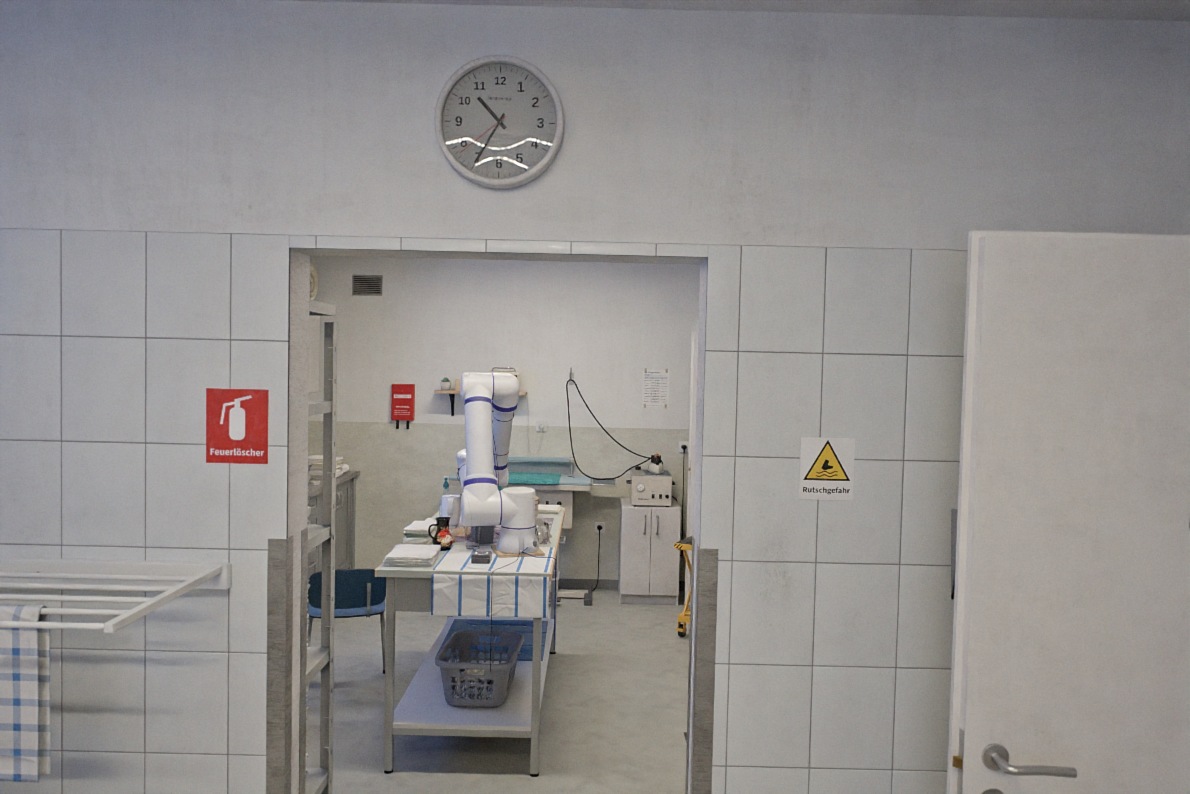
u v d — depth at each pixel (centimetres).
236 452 206.2
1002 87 203.0
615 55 202.8
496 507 392.7
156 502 207.0
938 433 206.1
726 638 208.1
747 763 209.3
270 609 207.8
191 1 202.5
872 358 205.4
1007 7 197.1
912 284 204.7
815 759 209.2
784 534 207.1
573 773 375.4
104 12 202.6
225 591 207.8
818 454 206.0
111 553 207.5
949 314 204.9
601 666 510.1
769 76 203.0
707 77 203.0
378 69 203.0
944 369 205.5
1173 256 161.6
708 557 207.1
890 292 204.7
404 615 603.6
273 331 205.3
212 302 205.1
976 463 163.2
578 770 378.3
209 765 209.5
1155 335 162.2
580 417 681.7
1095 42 202.5
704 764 209.1
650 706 451.6
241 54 202.9
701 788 209.3
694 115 203.3
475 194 204.1
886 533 207.0
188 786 209.7
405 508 684.7
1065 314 162.1
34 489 206.9
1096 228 204.2
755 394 205.7
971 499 164.7
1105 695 164.9
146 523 207.2
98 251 204.6
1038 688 164.9
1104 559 163.9
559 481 638.9
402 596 368.7
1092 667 164.7
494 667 383.2
